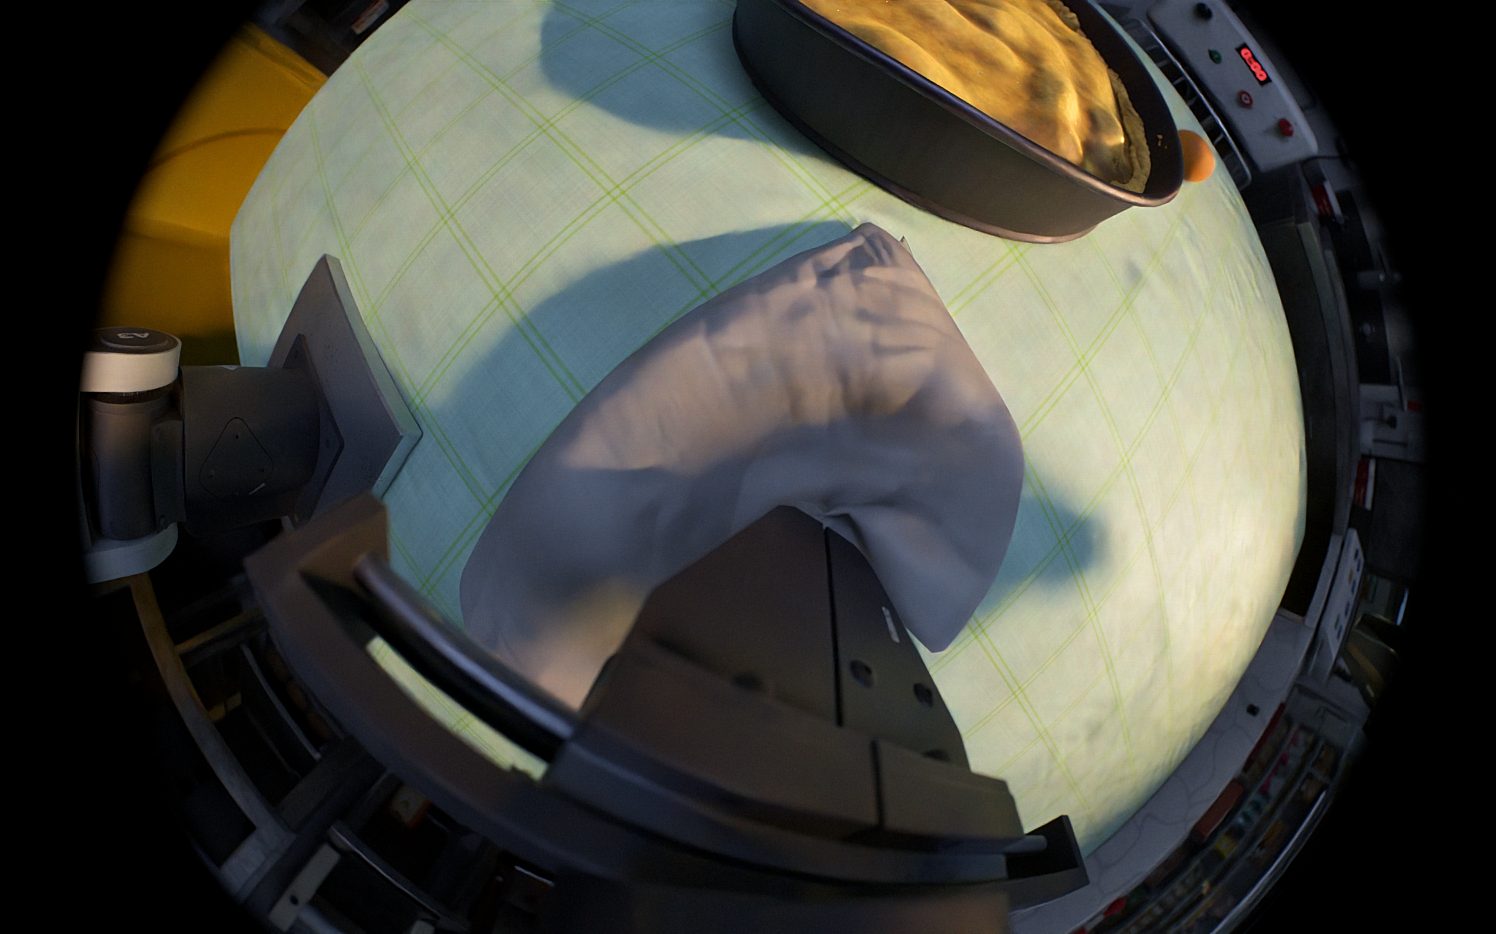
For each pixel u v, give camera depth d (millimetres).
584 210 141
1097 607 176
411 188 132
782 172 143
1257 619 210
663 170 141
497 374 148
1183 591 183
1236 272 154
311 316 121
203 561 434
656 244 145
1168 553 176
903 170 128
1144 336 158
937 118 92
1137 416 163
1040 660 177
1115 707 191
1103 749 198
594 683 57
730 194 144
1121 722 195
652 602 53
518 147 134
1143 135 102
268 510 107
